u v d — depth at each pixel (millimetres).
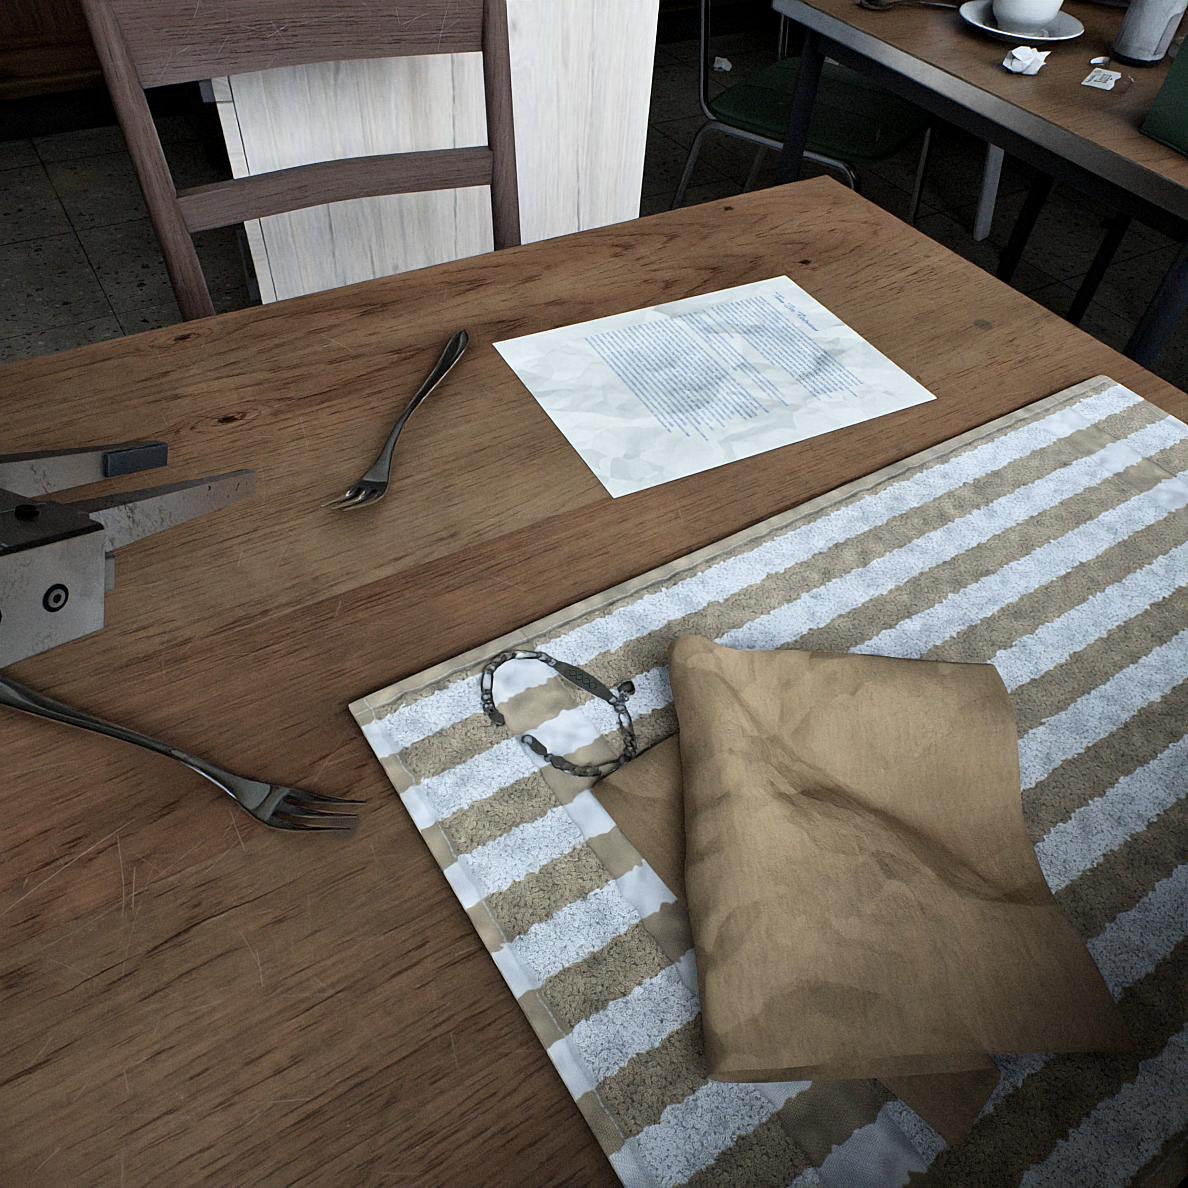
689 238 728
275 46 852
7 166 2355
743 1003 312
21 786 380
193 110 2320
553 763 392
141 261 2081
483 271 677
